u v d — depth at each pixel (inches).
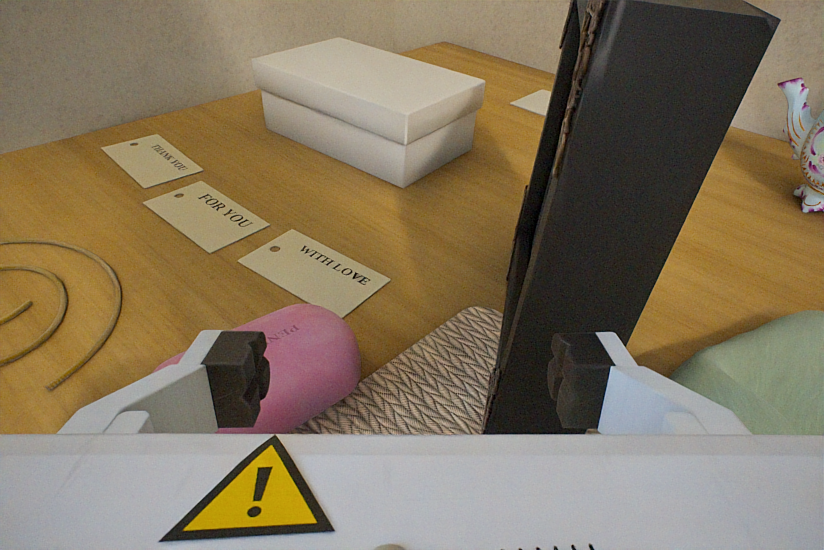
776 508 2.69
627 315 6.01
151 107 21.60
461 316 10.66
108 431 3.55
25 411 8.49
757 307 11.72
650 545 2.48
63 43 18.38
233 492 2.71
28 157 15.04
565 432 7.38
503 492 2.75
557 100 10.09
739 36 4.23
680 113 4.65
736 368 9.10
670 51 4.40
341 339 8.50
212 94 23.35
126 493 2.71
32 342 9.64
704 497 2.74
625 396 4.38
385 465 2.91
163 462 2.90
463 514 2.62
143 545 2.44
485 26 25.90
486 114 19.79
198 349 4.60
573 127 4.94
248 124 17.78
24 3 17.15
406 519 2.59
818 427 8.60
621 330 6.15
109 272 11.15
